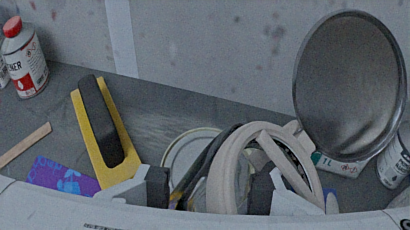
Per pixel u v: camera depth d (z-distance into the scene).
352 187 0.388
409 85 0.351
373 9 0.298
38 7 0.429
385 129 0.139
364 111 0.141
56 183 0.362
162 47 0.438
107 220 0.070
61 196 0.076
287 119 0.460
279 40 0.378
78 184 0.366
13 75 0.411
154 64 0.468
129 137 0.409
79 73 0.498
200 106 0.466
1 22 0.476
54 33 0.468
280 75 0.419
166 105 0.463
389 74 0.132
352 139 0.146
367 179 0.397
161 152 0.411
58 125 0.425
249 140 0.130
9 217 0.060
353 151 0.147
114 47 0.460
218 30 0.393
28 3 0.426
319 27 0.138
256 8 0.354
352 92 0.141
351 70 0.139
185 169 0.328
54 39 0.479
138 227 0.069
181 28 0.405
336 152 0.150
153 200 0.115
